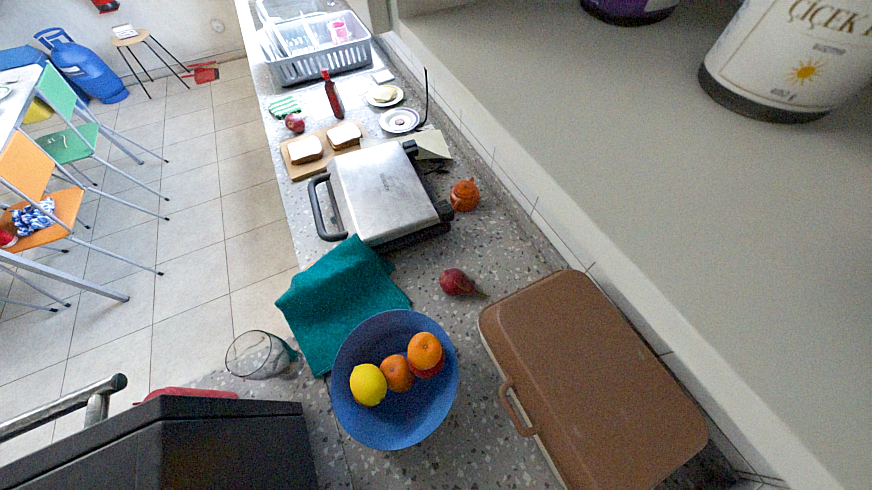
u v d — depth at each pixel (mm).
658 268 117
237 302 1643
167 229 1926
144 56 2793
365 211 708
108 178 2194
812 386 93
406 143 859
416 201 729
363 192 742
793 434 86
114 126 2540
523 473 521
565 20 238
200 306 1634
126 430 274
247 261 1785
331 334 643
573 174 145
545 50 212
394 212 708
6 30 2303
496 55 209
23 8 2261
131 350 1510
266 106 1137
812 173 143
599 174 145
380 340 618
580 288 529
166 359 1483
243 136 2429
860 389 92
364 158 811
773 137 158
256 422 413
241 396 595
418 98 1146
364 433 491
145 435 270
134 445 266
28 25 2335
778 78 145
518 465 527
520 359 467
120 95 2731
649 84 187
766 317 105
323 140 997
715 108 172
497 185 830
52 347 1524
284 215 1972
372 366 509
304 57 1147
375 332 601
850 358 97
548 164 149
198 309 1625
